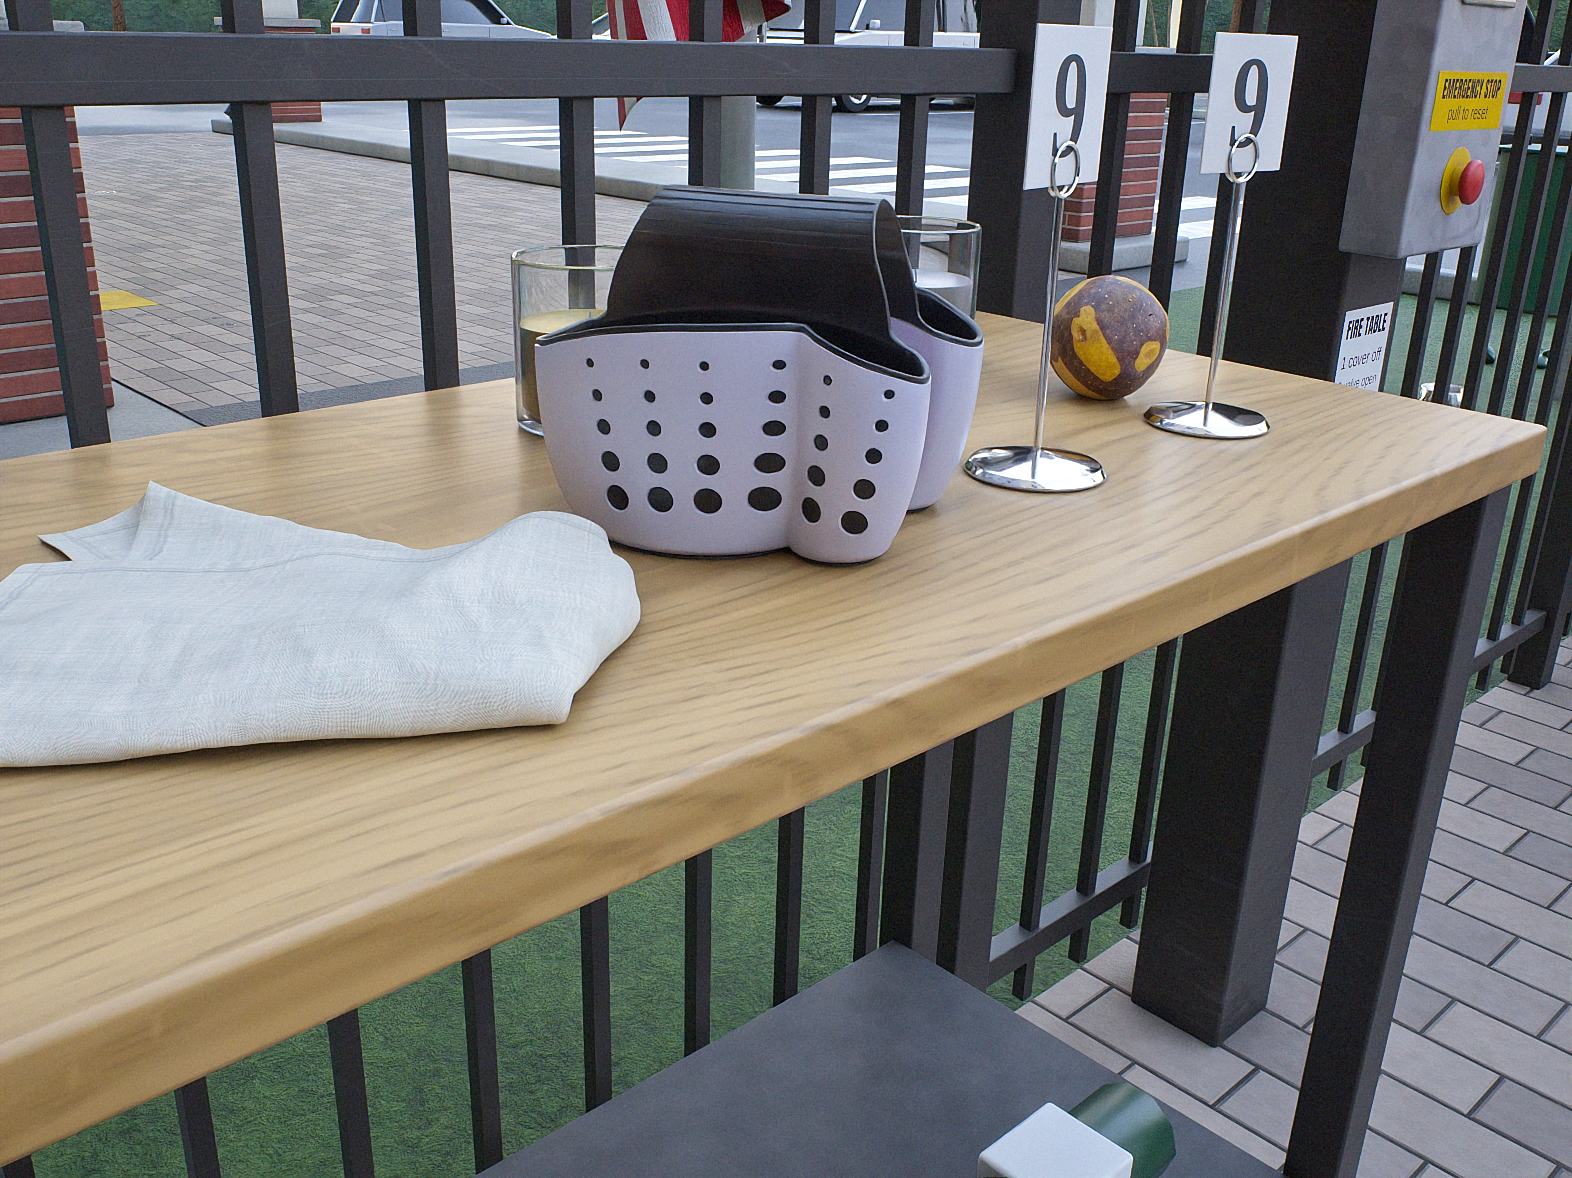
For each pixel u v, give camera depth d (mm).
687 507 575
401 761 423
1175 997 1696
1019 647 521
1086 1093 1130
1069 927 1666
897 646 513
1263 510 674
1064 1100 1122
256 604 500
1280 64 765
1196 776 1601
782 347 551
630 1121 1087
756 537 585
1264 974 1709
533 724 441
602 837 403
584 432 581
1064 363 850
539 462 713
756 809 445
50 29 693
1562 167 4565
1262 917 1653
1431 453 779
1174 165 1387
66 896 353
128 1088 322
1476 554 850
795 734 449
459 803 401
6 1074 301
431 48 824
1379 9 1237
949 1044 1181
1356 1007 978
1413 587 880
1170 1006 1704
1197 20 1340
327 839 381
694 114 985
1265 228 1393
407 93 822
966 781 1411
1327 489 709
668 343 550
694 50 951
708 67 963
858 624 530
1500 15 1278
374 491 662
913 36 1102
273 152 785
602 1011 1167
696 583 565
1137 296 839
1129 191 7411
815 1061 1157
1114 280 847
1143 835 1742
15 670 447
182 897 354
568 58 888
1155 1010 1723
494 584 483
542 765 423
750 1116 1096
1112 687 1589
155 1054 324
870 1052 1169
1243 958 1649
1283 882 1666
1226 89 745
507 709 436
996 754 1422
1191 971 1669
